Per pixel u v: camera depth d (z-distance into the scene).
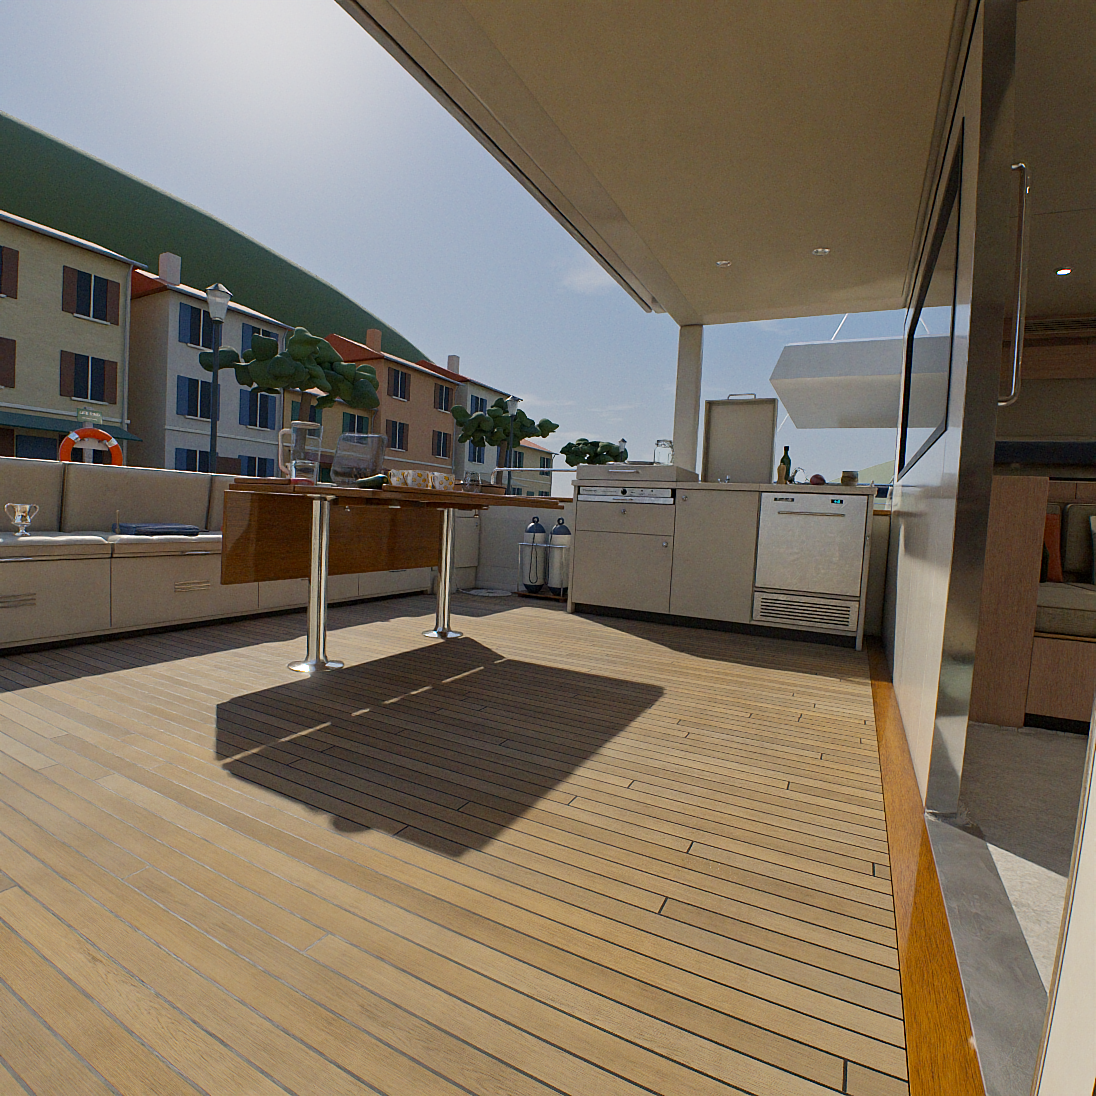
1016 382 1.321
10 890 0.933
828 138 2.109
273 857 1.090
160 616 2.768
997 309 1.281
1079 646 1.926
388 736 1.714
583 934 0.934
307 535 2.565
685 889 1.063
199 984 0.782
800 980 0.850
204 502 3.357
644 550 3.793
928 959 0.897
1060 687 1.953
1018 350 1.317
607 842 1.211
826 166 2.281
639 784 1.487
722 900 1.035
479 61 1.848
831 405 7.042
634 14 1.620
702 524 3.620
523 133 2.212
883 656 3.133
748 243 2.982
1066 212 2.158
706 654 2.993
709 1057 0.717
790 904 1.029
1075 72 1.480
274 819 1.224
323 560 2.365
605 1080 0.680
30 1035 0.677
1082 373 3.170
